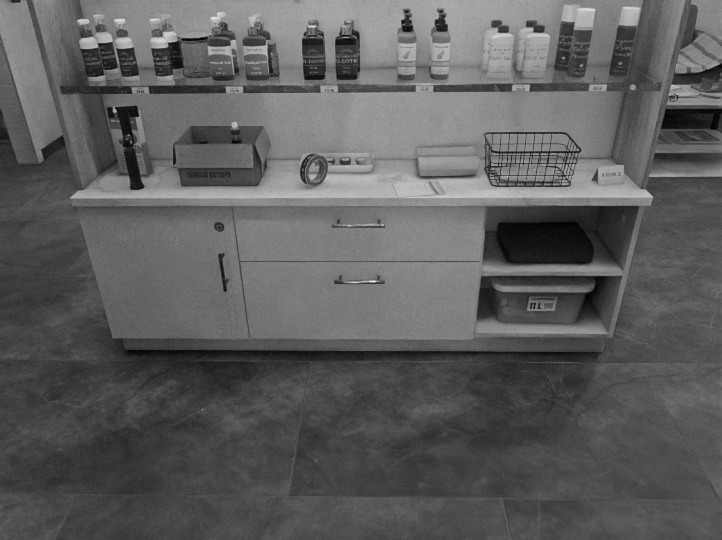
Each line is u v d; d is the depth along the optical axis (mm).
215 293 2068
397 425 1928
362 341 2240
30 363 2220
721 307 2487
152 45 1776
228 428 1925
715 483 1718
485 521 1618
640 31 1883
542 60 1776
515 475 1750
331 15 1907
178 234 1955
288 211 1905
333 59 1976
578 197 1838
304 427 1925
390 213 1901
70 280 2732
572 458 1803
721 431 1890
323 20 1915
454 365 2184
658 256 2864
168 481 1745
